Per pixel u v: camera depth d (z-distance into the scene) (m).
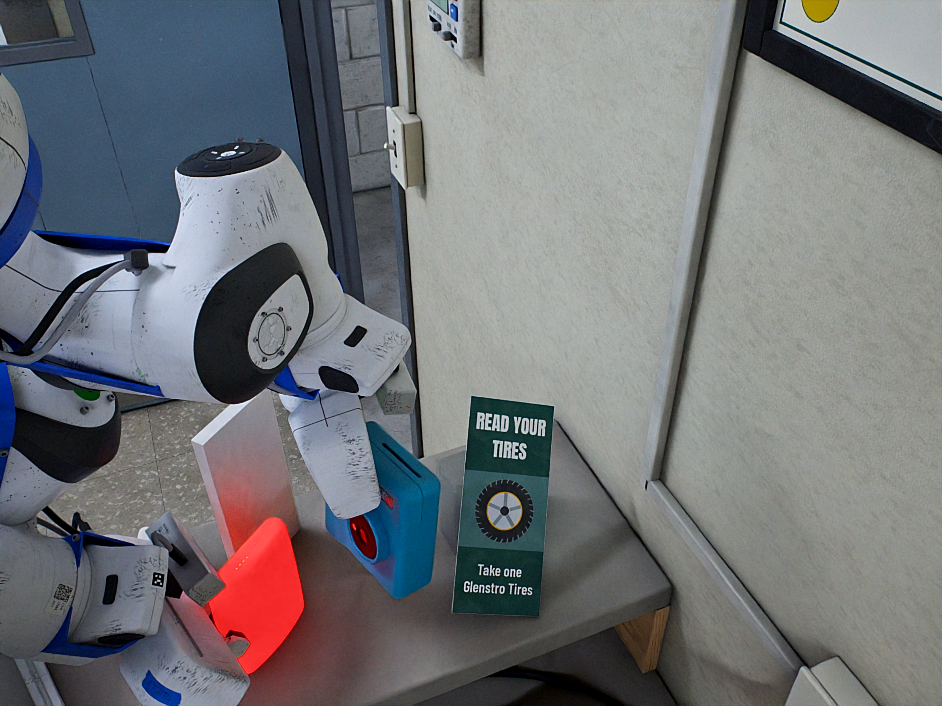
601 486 0.999
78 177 2.182
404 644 0.841
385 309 3.078
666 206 0.726
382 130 3.618
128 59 2.058
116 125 2.139
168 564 0.691
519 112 0.960
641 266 0.791
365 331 0.639
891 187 0.497
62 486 0.620
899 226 0.499
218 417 0.782
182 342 0.504
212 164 0.546
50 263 0.530
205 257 0.521
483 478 0.862
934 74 0.444
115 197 2.247
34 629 0.597
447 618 0.863
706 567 0.793
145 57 2.069
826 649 0.672
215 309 0.505
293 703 0.795
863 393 0.562
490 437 0.870
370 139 3.621
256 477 0.846
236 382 0.524
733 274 0.662
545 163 0.930
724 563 0.780
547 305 1.026
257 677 0.815
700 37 0.626
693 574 0.850
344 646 0.840
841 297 0.558
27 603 0.588
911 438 0.532
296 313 0.560
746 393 0.686
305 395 0.651
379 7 1.320
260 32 2.129
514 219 1.055
